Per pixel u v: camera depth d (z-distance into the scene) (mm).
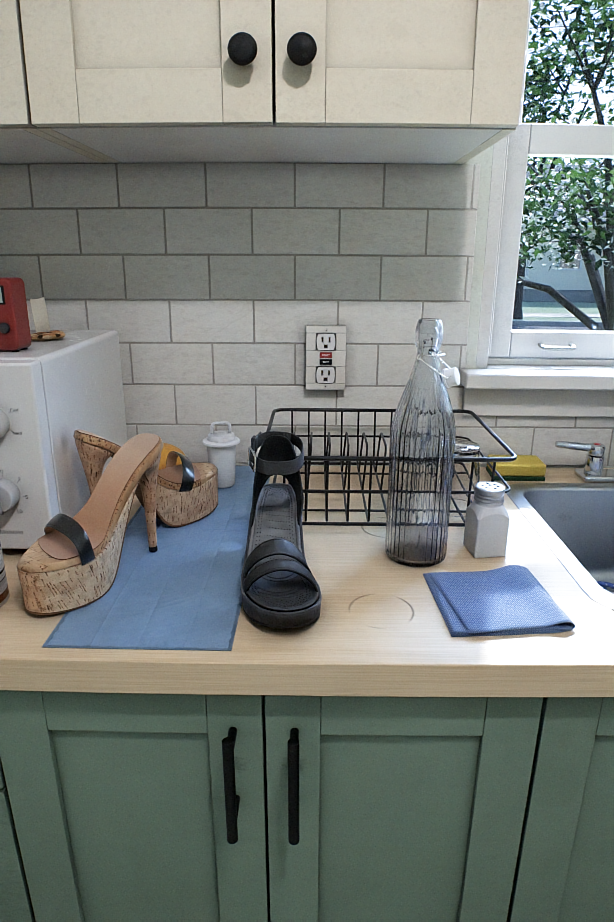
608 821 716
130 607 712
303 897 747
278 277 1107
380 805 711
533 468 1119
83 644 643
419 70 726
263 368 1157
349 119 743
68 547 708
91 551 698
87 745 688
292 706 659
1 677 627
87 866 746
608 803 708
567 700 654
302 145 885
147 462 776
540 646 645
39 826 716
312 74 728
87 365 927
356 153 951
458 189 1059
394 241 1086
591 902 758
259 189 1062
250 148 911
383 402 1175
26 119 745
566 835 713
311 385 1143
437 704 657
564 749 674
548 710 658
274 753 679
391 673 620
